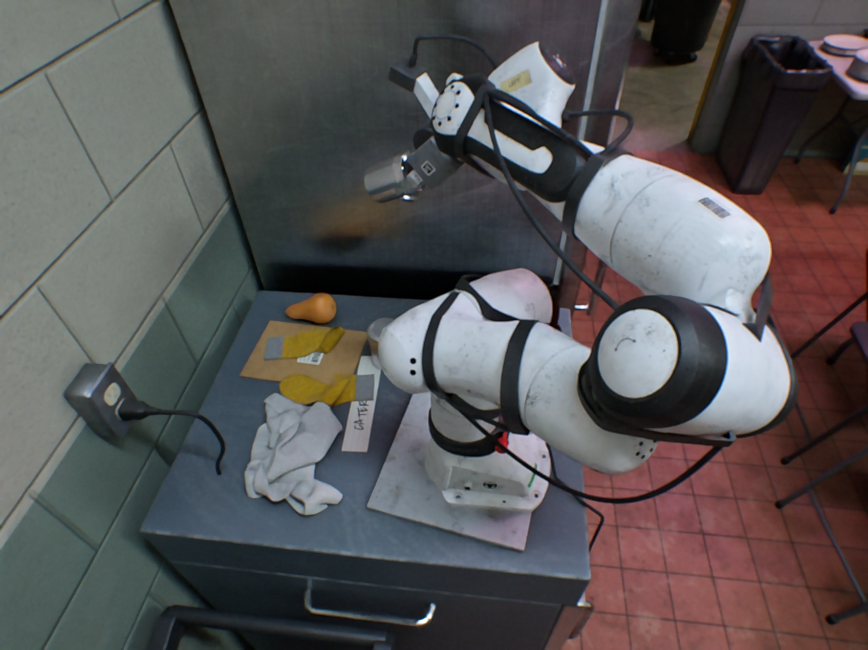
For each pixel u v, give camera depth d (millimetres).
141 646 1023
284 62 979
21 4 685
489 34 907
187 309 1107
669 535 1912
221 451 912
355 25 920
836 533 1901
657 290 487
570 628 1024
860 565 1825
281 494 924
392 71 783
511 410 569
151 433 1012
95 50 809
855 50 2961
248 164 1142
